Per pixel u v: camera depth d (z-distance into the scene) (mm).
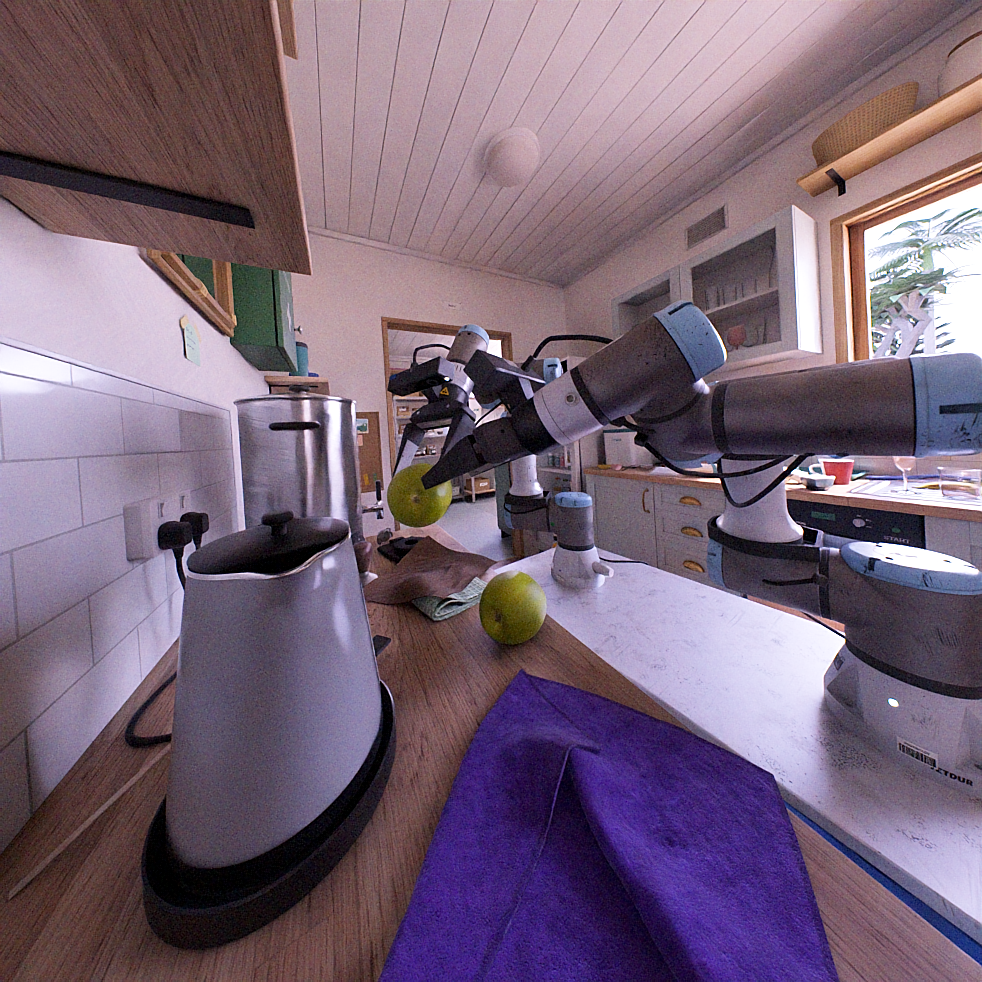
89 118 199
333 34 1046
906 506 907
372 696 260
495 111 1329
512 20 1038
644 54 1157
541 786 228
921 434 164
